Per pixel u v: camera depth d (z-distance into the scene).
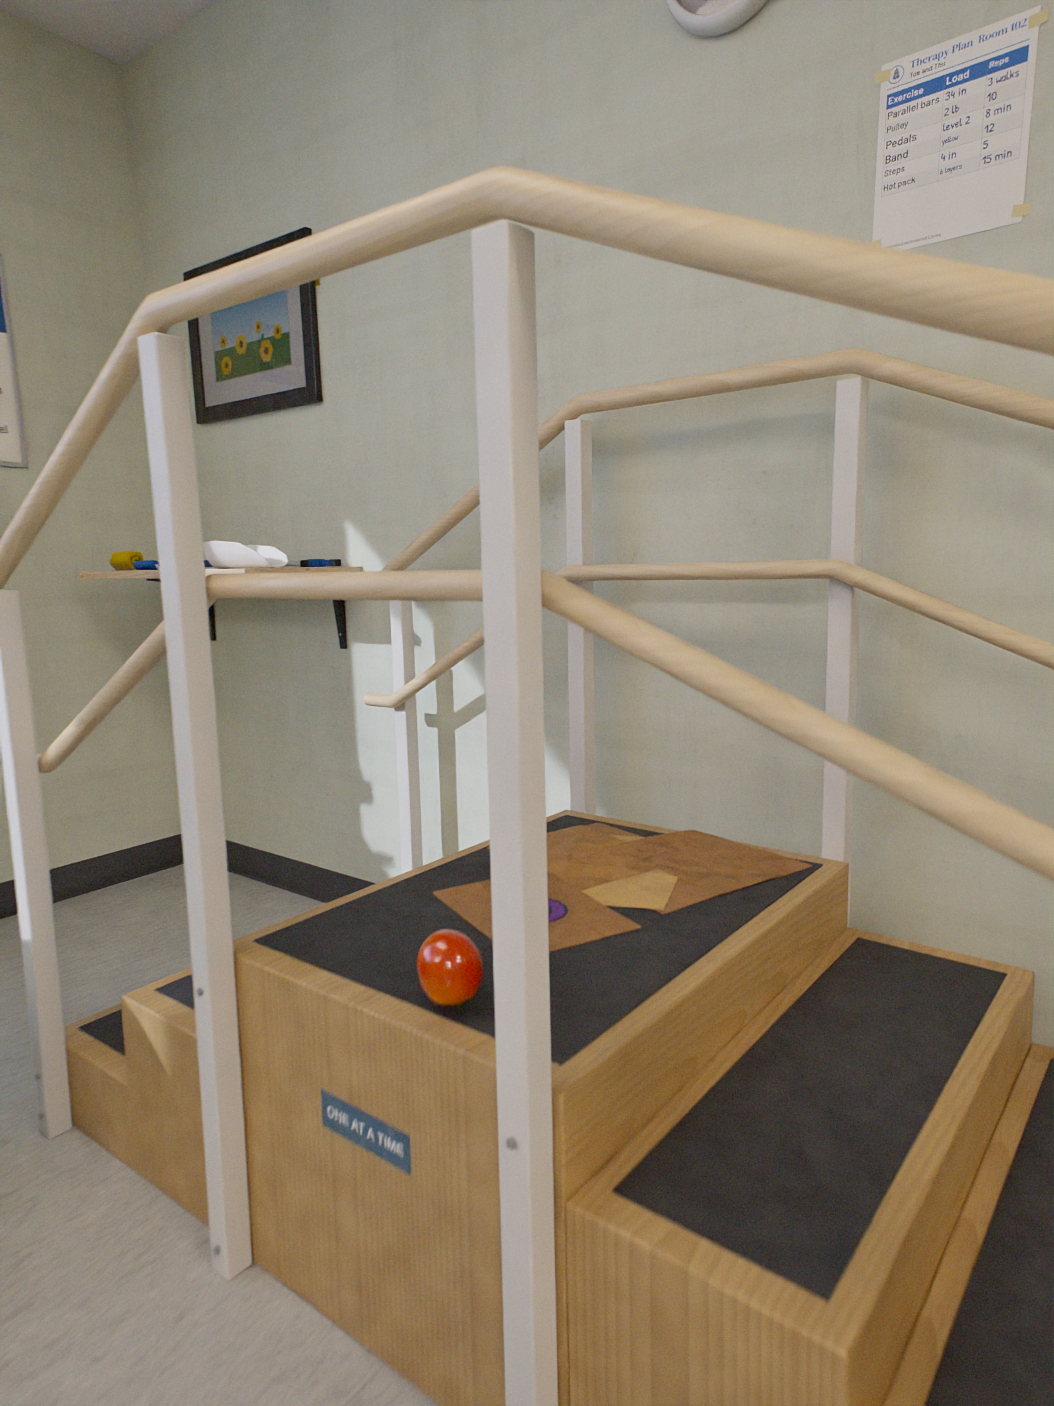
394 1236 1.084
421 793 2.337
